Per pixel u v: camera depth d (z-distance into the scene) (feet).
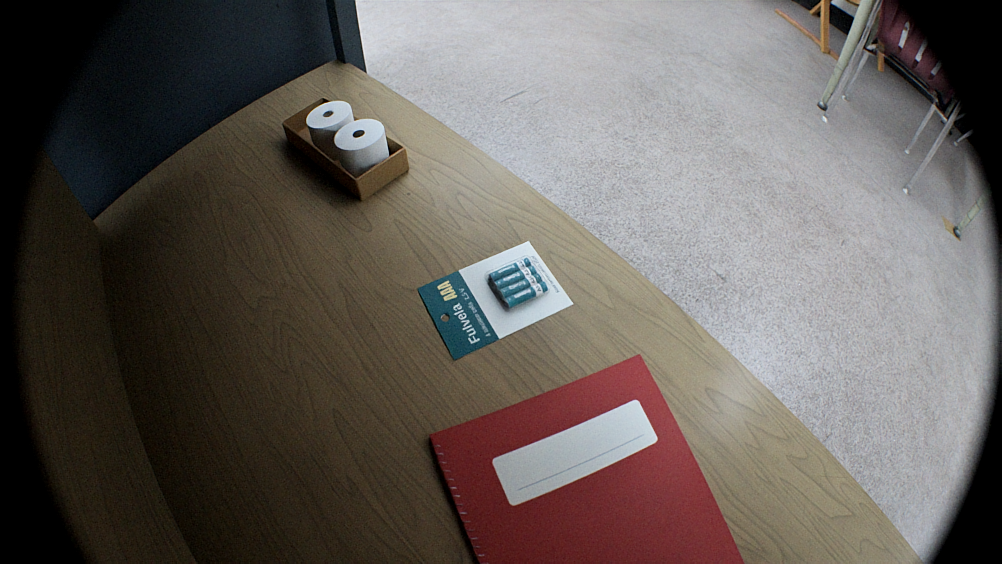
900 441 1.899
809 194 2.956
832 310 2.389
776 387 2.118
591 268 1.501
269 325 1.351
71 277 1.081
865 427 1.969
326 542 1.020
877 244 2.746
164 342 1.292
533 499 1.094
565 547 1.028
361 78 2.116
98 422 0.866
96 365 1.029
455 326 1.370
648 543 1.028
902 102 4.670
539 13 4.314
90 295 1.212
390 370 1.292
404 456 1.164
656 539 1.033
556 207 1.638
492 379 1.290
